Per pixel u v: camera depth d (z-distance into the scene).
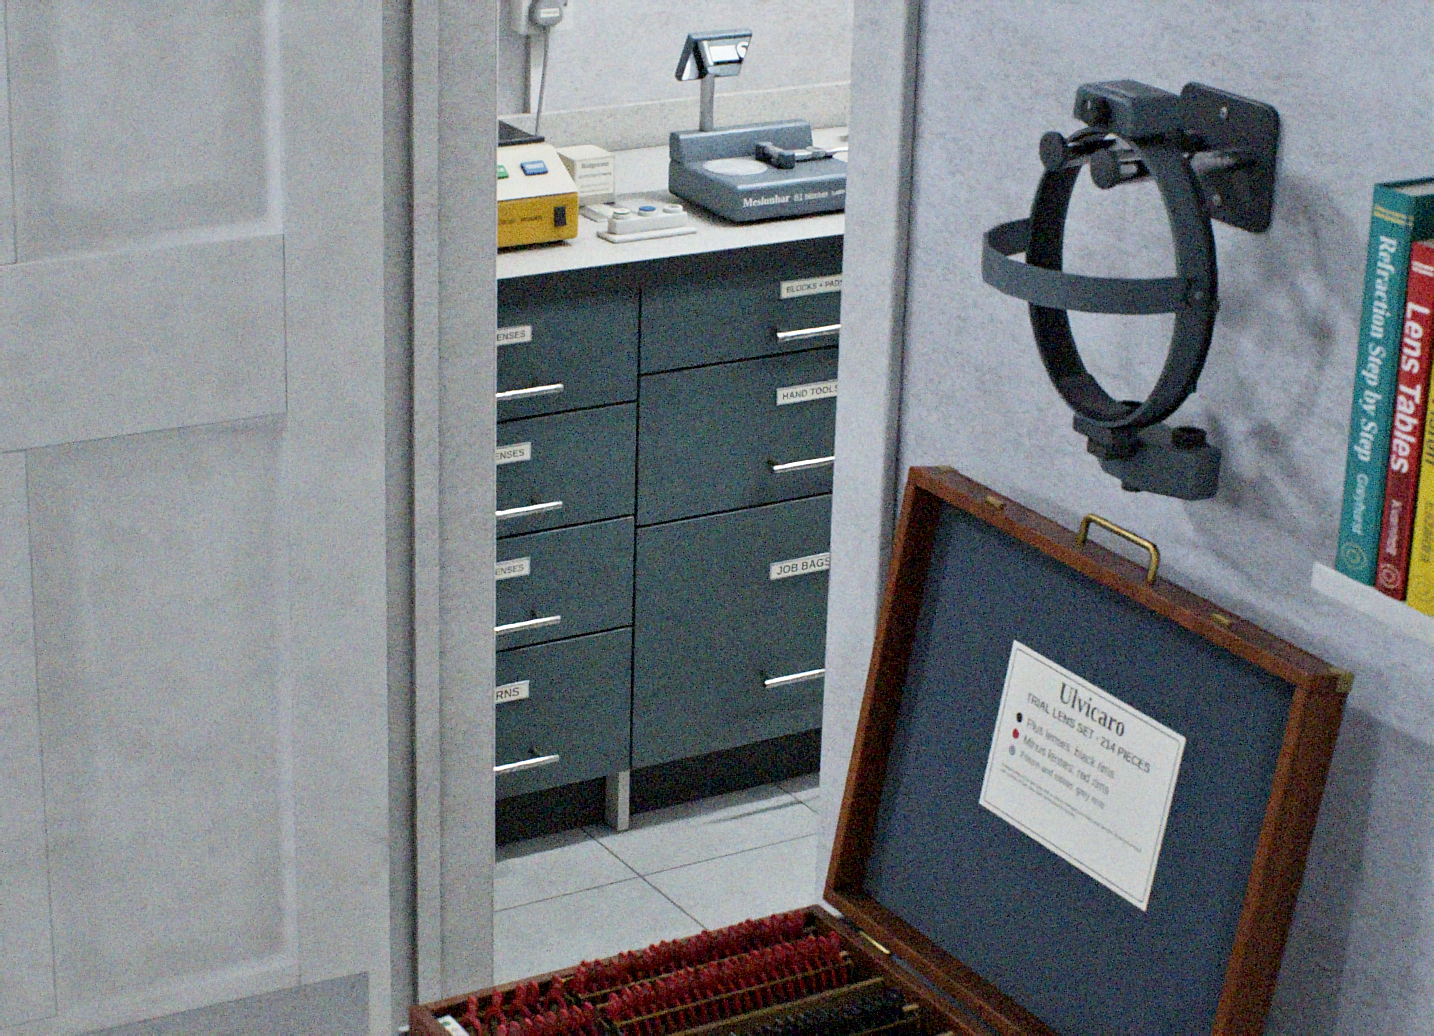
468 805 3.644
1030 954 2.249
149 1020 3.460
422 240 3.361
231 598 3.347
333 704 3.447
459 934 3.697
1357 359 1.765
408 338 3.404
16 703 3.257
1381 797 2.058
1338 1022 2.132
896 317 2.460
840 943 2.380
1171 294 1.991
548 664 4.232
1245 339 2.107
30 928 3.350
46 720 3.285
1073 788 2.210
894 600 2.353
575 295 4.041
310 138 3.215
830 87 4.831
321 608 3.401
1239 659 2.065
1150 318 2.194
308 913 3.519
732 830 4.422
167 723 3.357
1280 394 2.084
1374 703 2.049
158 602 3.305
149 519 3.269
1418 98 1.923
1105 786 2.180
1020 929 2.260
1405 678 2.019
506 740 4.235
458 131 3.356
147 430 3.230
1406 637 2.012
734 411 4.261
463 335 3.440
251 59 3.167
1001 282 2.028
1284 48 2.025
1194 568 2.195
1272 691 2.037
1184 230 1.992
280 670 3.409
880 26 2.403
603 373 4.129
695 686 4.376
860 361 2.505
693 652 4.355
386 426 3.425
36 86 3.063
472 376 3.462
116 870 3.384
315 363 3.301
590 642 4.257
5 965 3.349
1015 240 2.119
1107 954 2.176
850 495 2.550
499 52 4.530
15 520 3.190
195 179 3.171
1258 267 2.083
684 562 4.298
